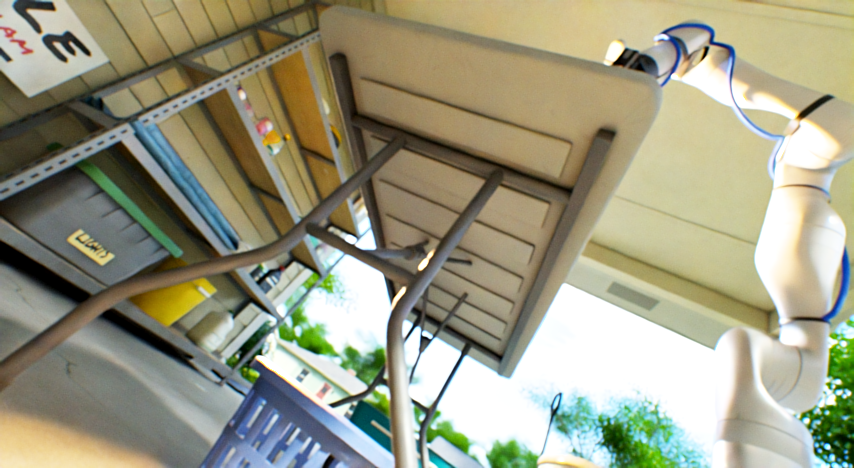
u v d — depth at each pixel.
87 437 0.495
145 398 0.842
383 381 1.173
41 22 1.108
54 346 0.426
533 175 0.603
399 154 0.746
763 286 2.345
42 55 1.130
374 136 0.758
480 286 0.964
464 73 0.538
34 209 1.064
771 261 0.528
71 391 0.593
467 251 0.881
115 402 0.686
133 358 1.133
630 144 0.478
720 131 1.862
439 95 0.592
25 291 0.956
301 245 2.353
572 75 0.456
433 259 0.486
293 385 0.553
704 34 0.659
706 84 0.671
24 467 0.357
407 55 0.571
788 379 0.447
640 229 2.551
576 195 0.553
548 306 0.857
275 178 1.761
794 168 0.603
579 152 0.527
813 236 0.501
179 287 1.604
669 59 0.634
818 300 0.477
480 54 0.503
